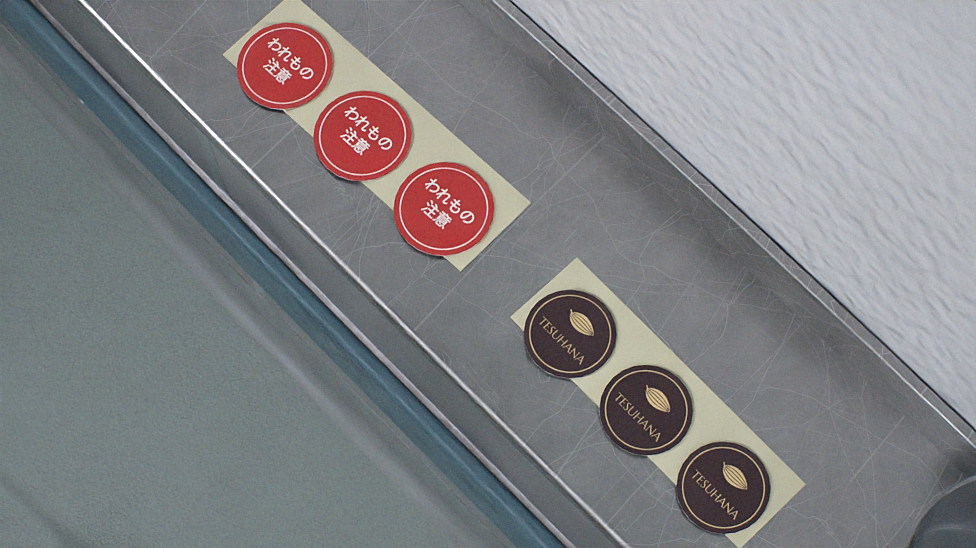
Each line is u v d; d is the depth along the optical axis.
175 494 1.841
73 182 1.965
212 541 1.824
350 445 1.857
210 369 1.888
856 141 0.568
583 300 0.700
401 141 0.724
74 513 1.835
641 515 0.672
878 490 0.673
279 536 1.825
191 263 1.928
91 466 1.853
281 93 0.733
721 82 0.617
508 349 0.695
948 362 0.630
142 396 1.878
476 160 0.722
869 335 0.663
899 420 0.683
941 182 0.541
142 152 1.608
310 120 0.729
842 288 0.660
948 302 0.596
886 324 0.650
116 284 1.922
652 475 0.677
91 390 1.881
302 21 0.745
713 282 0.704
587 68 0.705
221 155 1.439
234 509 1.835
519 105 0.731
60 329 1.906
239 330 1.902
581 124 0.728
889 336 0.656
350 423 1.862
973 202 0.534
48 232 1.945
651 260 0.707
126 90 1.579
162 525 1.830
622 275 0.705
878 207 0.589
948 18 0.473
